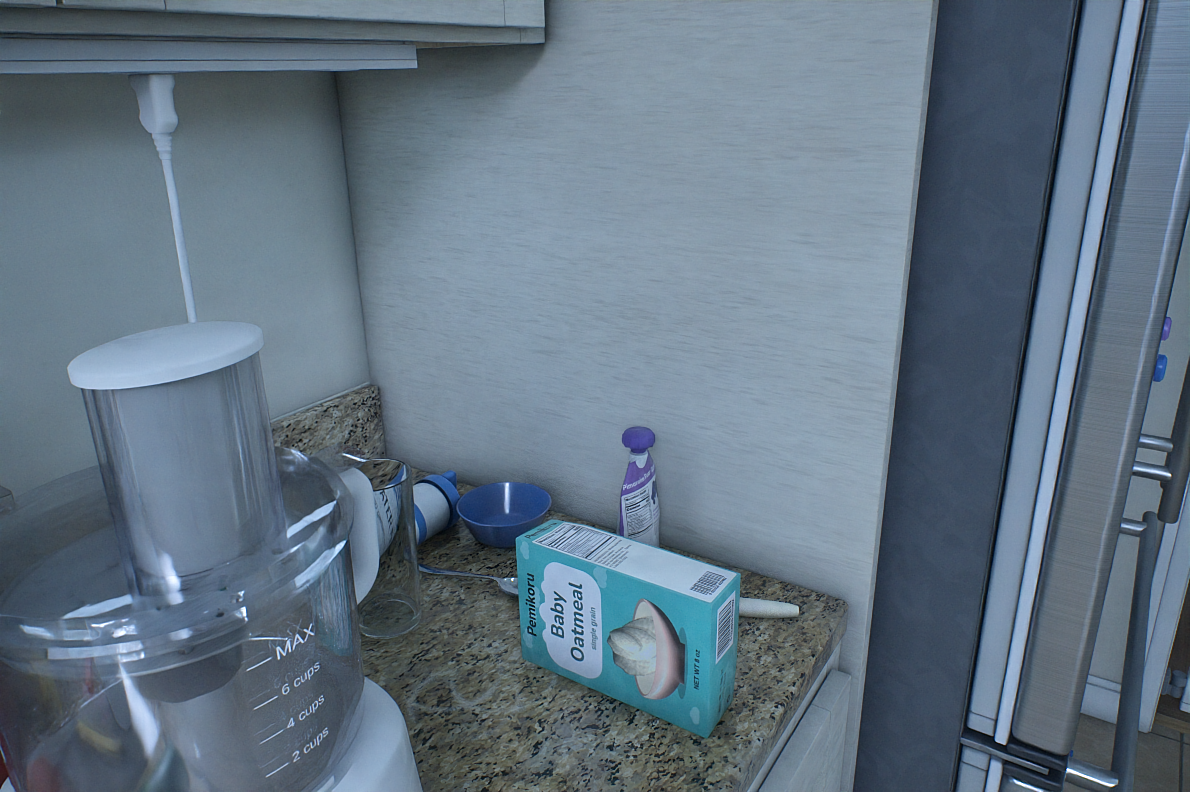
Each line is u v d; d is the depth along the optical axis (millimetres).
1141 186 639
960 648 829
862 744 924
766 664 738
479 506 968
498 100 880
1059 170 675
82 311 808
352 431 1091
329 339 1060
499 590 852
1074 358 702
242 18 559
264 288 970
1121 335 675
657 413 887
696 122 768
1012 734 842
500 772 631
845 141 702
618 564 669
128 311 845
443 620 807
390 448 1144
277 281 982
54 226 775
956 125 695
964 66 679
